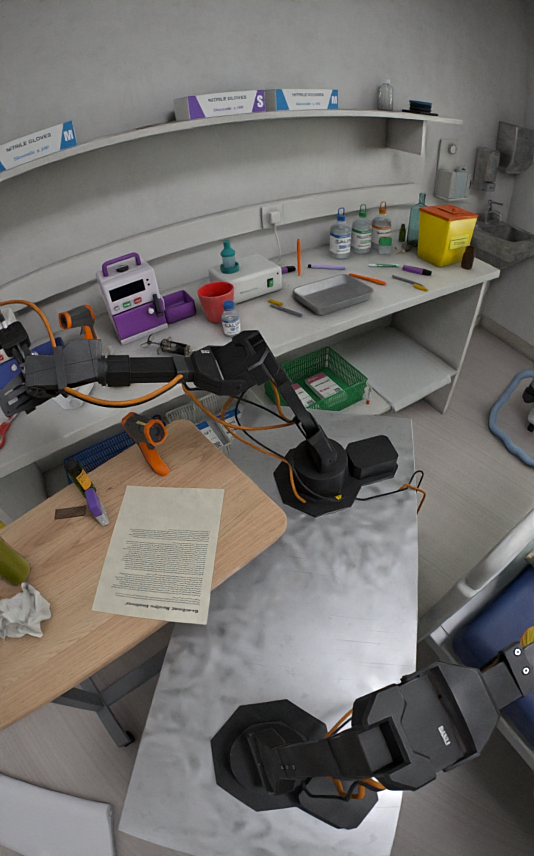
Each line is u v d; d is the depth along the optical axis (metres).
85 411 0.906
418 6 0.880
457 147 1.489
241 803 0.469
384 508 0.865
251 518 0.739
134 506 0.766
